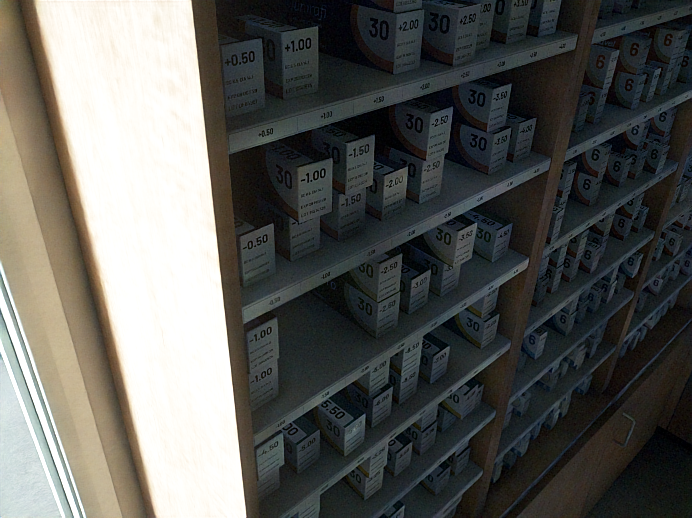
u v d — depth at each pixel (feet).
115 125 1.782
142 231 1.928
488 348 3.226
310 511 2.717
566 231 3.228
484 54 2.131
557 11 2.383
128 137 1.744
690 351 6.595
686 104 3.883
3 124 2.076
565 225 3.282
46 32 1.917
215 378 1.923
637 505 6.695
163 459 2.748
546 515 4.883
